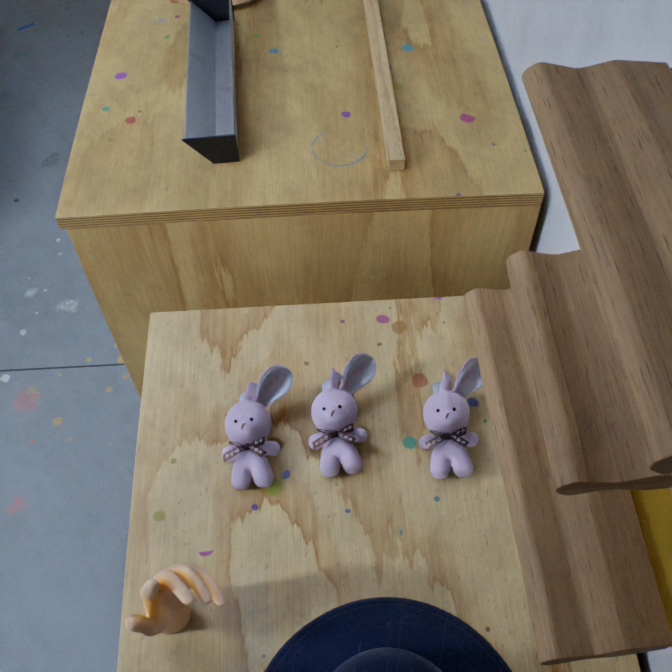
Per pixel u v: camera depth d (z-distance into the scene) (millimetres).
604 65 501
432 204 1107
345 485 951
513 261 587
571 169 441
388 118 1166
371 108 1215
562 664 819
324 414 951
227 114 1203
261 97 1235
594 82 494
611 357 529
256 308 1117
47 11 3153
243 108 1218
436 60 1294
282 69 1280
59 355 2090
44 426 1957
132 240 1128
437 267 1225
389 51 1310
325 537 911
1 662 1602
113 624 1658
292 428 1000
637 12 770
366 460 972
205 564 892
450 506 934
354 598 867
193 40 1263
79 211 1084
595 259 403
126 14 1396
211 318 1106
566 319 554
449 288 1272
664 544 596
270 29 1355
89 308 2187
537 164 1180
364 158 1144
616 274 391
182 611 812
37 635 1640
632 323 372
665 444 335
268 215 1105
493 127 1187
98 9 3148
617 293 385
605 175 438
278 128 1187
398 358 1063
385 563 892
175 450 981
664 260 402
